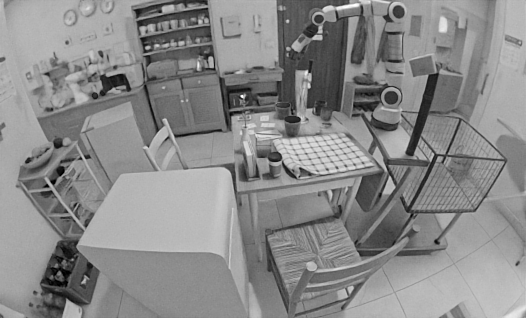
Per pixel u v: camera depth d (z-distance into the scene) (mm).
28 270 832
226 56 2660
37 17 1755
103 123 1418
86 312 980
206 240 547
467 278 956
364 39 2541
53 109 2131
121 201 683
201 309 845
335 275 503
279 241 987
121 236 556
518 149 1092
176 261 549
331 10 776
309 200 1797
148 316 1029
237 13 2351
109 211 642
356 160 975
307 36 893
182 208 650
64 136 2322
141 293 740
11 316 435
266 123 1398
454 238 1247
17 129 932
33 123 1086
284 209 1736
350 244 930
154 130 2708
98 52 1958
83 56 2282
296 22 2489
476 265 1004
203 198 684
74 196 1393
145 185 752
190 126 2802
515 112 1079
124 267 590
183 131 2829
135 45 2368
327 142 1135
